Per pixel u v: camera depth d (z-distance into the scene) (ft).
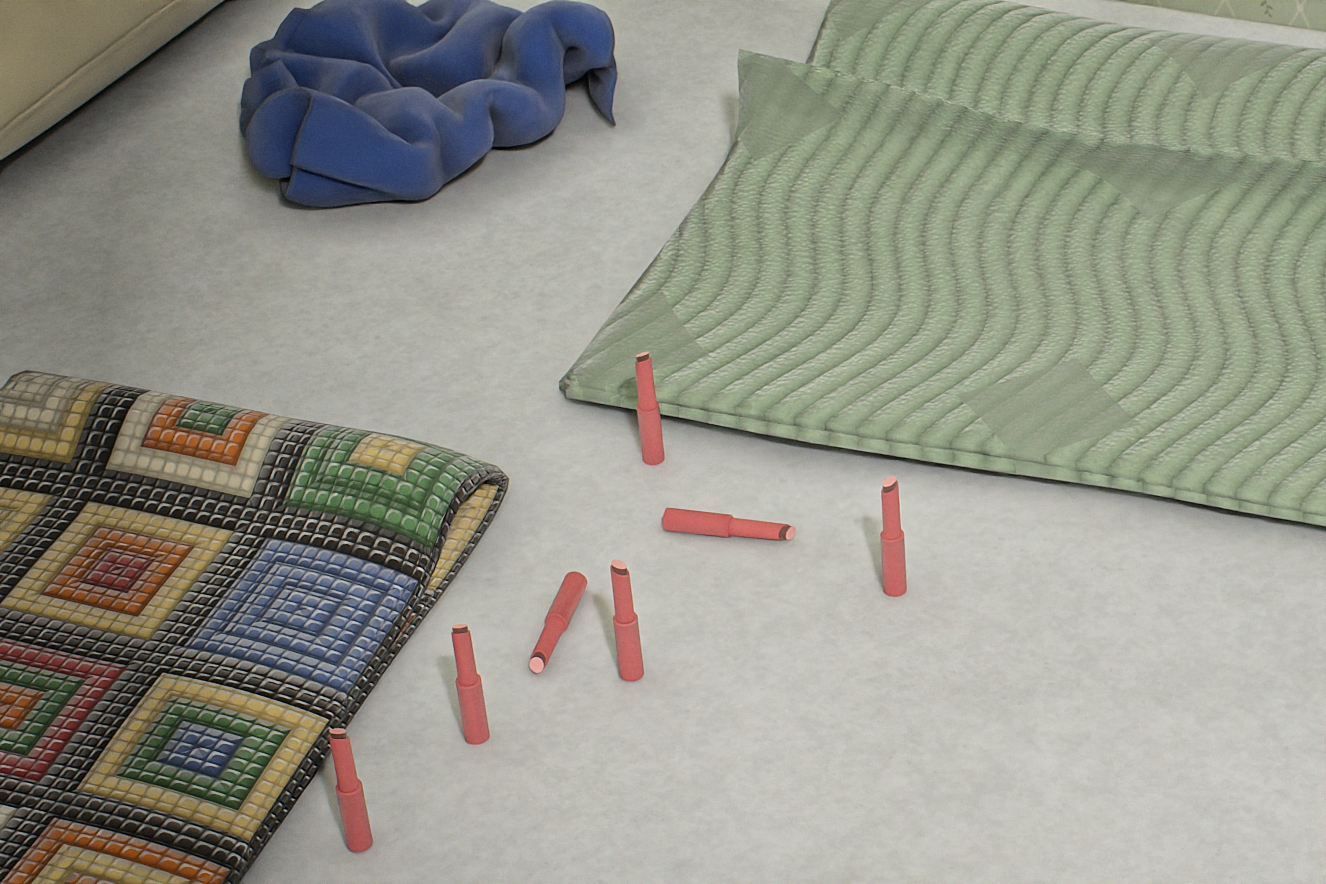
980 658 5.747
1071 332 6.559
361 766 5.509
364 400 6.512
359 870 5.289
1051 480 6.224
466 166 7.177
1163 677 5.709
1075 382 6.386
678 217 7.127
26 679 5.613
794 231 6.903
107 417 6.149
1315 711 5.606
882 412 6.301
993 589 5.923
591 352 6.512
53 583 5.854
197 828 5.270
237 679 5.597
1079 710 5.624
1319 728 5.565
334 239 7.069
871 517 6.129
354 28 7.355
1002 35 7.528
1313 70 7.368
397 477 5.975
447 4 7.617
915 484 6.220
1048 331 6.563
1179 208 6.952
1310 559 5.995
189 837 5.248
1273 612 5.857
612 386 6.402
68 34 7.334
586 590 5.934
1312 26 8.243
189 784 5.358
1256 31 7.885
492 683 5.705
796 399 6.344
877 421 6.274
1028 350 6.496
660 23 7.968
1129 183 6.987
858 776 5.468
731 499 6.195
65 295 6.886
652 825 5.364
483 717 5.535
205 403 6.191
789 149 7.172
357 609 5.788
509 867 5.288
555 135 7.465
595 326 6.731
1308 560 5.992
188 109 7.621
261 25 7.985
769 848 5.312
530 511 6.153
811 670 5.721
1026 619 5.846
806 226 6.921
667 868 5.271
